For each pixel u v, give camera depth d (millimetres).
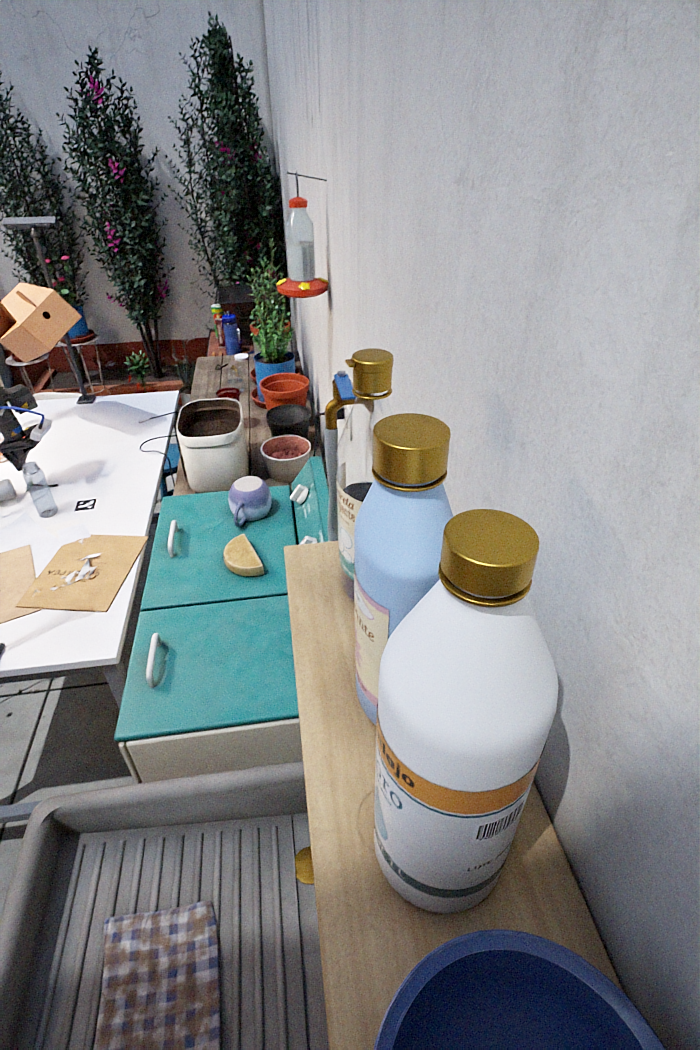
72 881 854
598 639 316
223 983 780
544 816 400
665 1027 289
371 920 351
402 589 354
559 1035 294
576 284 302
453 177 469
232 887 876
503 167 375
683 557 241
